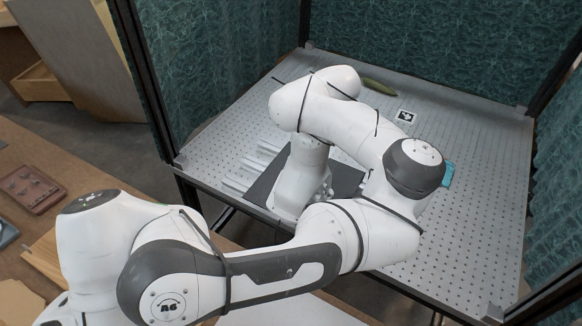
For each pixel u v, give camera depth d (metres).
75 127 2.426
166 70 1.031
